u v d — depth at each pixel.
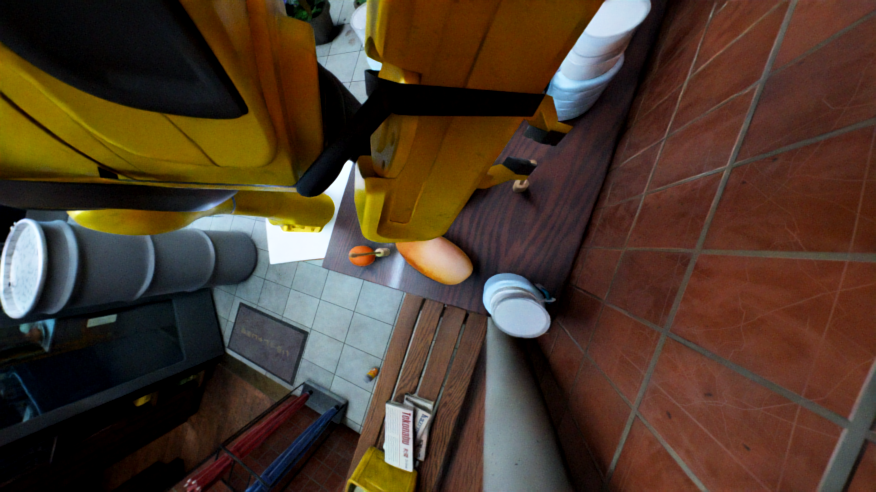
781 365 0.083
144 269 1.140
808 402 0.075
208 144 0.050
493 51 0.071
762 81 0.127
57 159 0.052
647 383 0.135
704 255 0.127
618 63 0.233
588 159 0.301
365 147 0.295
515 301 0.207
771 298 0.092
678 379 0.118
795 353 0.081
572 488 0.137
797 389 0.078
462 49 0.070
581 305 0.246
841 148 0.087
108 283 1.044
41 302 0.911
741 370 0.094
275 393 1.530
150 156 0.052
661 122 0.212
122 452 1.434
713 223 0.128
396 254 0.395
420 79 0.073
